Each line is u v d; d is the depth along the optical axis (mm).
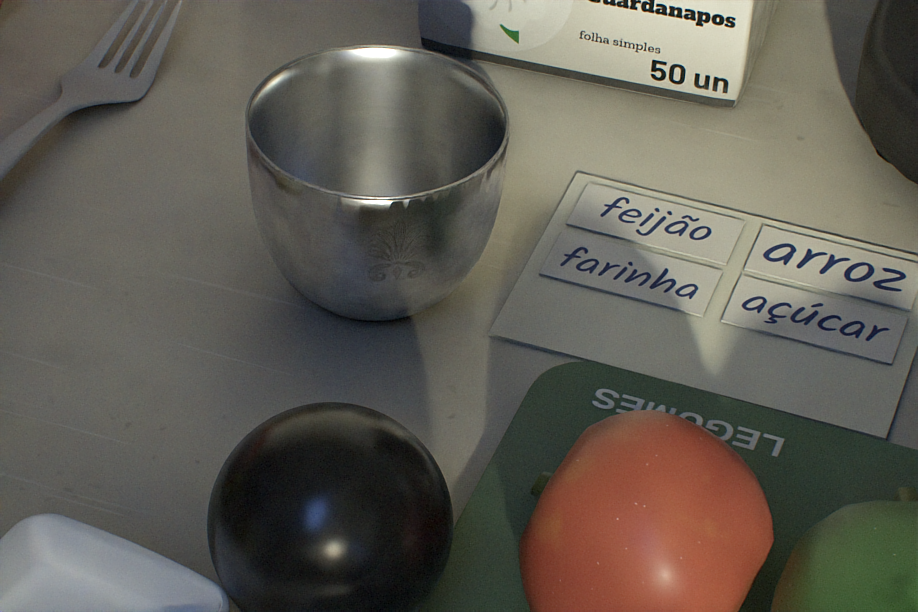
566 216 807
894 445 717
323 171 787
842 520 621
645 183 825
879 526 615
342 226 716
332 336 758
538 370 750
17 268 777
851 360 757
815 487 702
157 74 862
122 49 864
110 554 658
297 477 622
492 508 690
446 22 869
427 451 646
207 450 717
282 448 628
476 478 712
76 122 838
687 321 768
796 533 688
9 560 658
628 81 862
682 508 612
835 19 906
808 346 762
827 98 867
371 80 775
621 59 856
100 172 817
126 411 728
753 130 851
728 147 842
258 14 894
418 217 715
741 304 775
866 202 821
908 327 771
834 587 601
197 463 712
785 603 610
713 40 841
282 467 624
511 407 736
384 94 778
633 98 863
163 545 686
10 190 808
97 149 827
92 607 663
